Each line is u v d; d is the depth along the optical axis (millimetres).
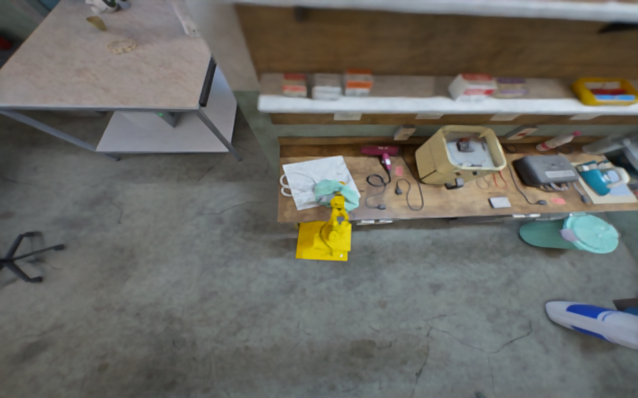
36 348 1387
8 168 1888
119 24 1514
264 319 1536
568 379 1504
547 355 1557
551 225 1678
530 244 1907
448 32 565
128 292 1552
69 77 1275
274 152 1281
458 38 583
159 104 1234
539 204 1110
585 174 1169
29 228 1691
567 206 1115
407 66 670
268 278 1651
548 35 586
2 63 1546
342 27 539
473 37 582
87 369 1360
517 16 531
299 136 1103
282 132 1056
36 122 1390
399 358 1491
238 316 1534
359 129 1061
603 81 727
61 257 1619
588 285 1788
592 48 635
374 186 1091
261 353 1452
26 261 1593
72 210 1771
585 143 1313
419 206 1060
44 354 1377
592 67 709
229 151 1861
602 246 1461
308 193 1049
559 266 1840
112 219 1762
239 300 1576
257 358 1440
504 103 680
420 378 1452
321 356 1467
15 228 1684
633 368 1557
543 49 630
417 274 1736
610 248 1467
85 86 1254
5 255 1500
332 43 581
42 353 1379
